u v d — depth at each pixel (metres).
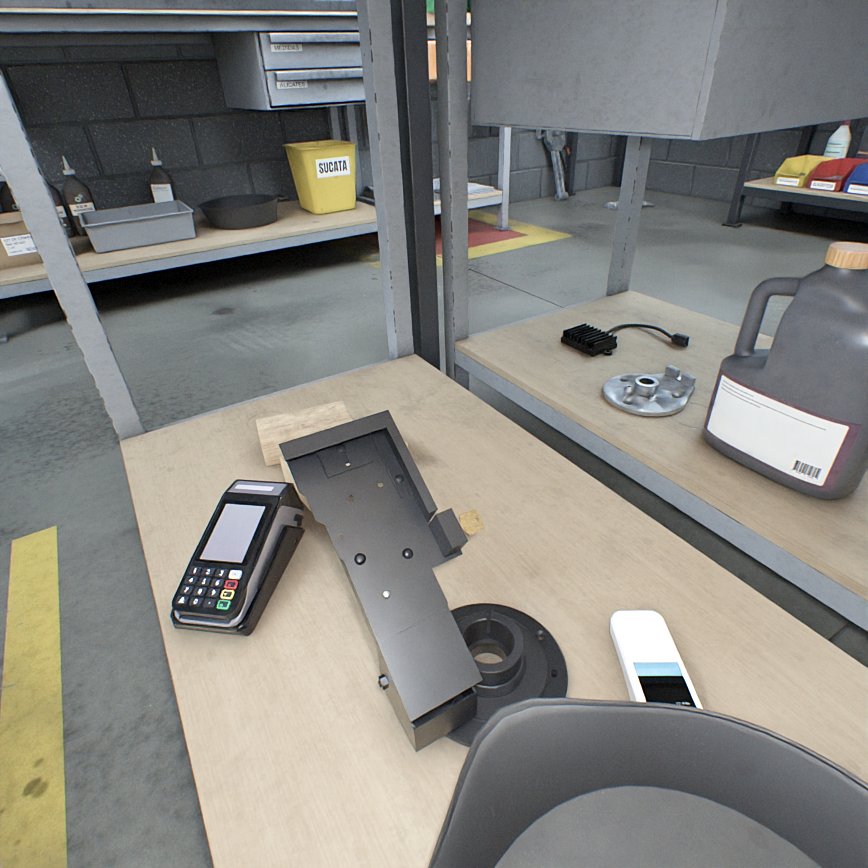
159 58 2.176
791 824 0.390
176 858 0.565
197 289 2.157
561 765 0.413
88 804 0.611
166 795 0.615
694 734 0.402
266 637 0.564
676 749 0.411
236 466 0.820
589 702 0.406
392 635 0.436
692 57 0.608
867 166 2.263
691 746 0.407
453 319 1.149
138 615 0.828
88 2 1.494
